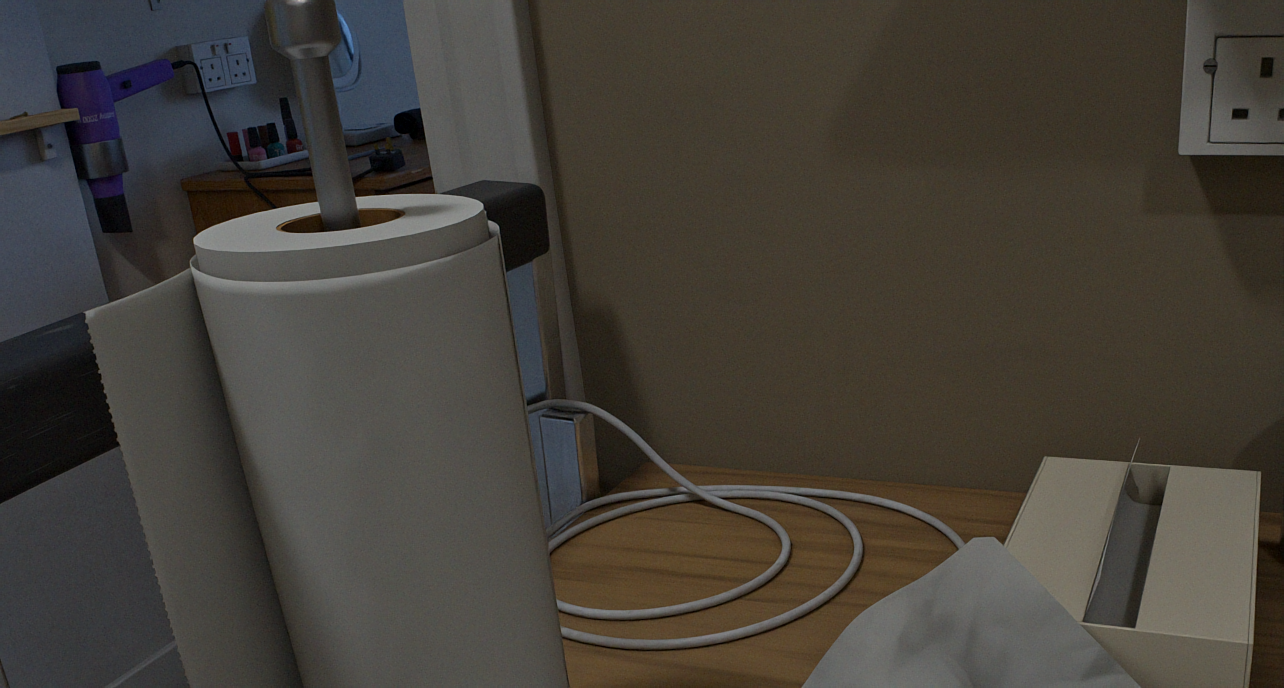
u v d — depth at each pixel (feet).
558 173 2.556
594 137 2.498
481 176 2.560
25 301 6.091
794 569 2.257
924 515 2.411
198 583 1.349
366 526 1.333
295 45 1.246
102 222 6.578
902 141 2.313
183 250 7.283
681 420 2.716
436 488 1.348
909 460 2.586
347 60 8.161
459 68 2.473
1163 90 2.140
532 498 1.496
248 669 1.439
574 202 2.573
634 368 2.697
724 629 2.065
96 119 6.274
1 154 5.861
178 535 1.314
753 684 1.904
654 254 2.567
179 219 7.228
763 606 2.133
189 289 1.316
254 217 1.403
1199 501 2.057
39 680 6.367
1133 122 2.176
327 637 1.406
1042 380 2.424
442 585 1.390
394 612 1.382
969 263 2.371
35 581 6.302
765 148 2.399
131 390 1.234
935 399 2.510
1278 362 2.274
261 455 1.323
